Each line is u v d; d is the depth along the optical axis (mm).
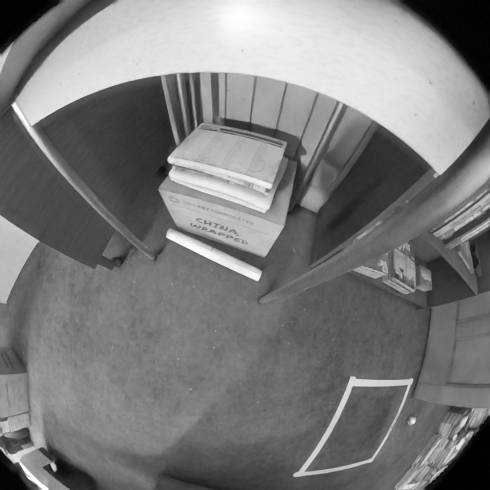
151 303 623
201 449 394
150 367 531
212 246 716
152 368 530
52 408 325
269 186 380
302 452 375
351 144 419
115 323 582
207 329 599
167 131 565
